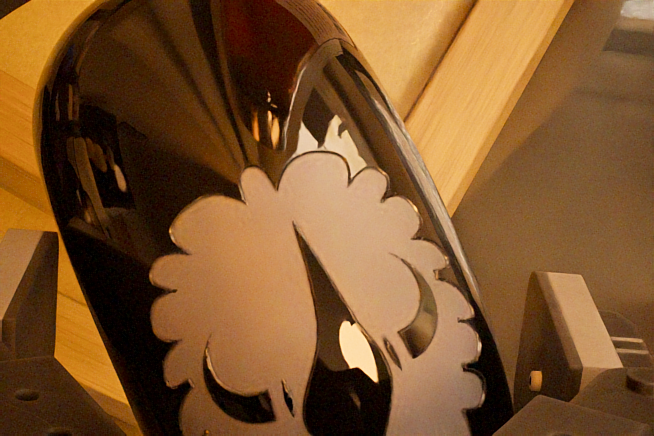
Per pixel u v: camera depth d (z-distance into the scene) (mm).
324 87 216
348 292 206
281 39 218
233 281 205
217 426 208
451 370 211
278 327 204
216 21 218
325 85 216
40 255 214
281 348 204
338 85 218
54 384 161
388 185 214
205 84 212
